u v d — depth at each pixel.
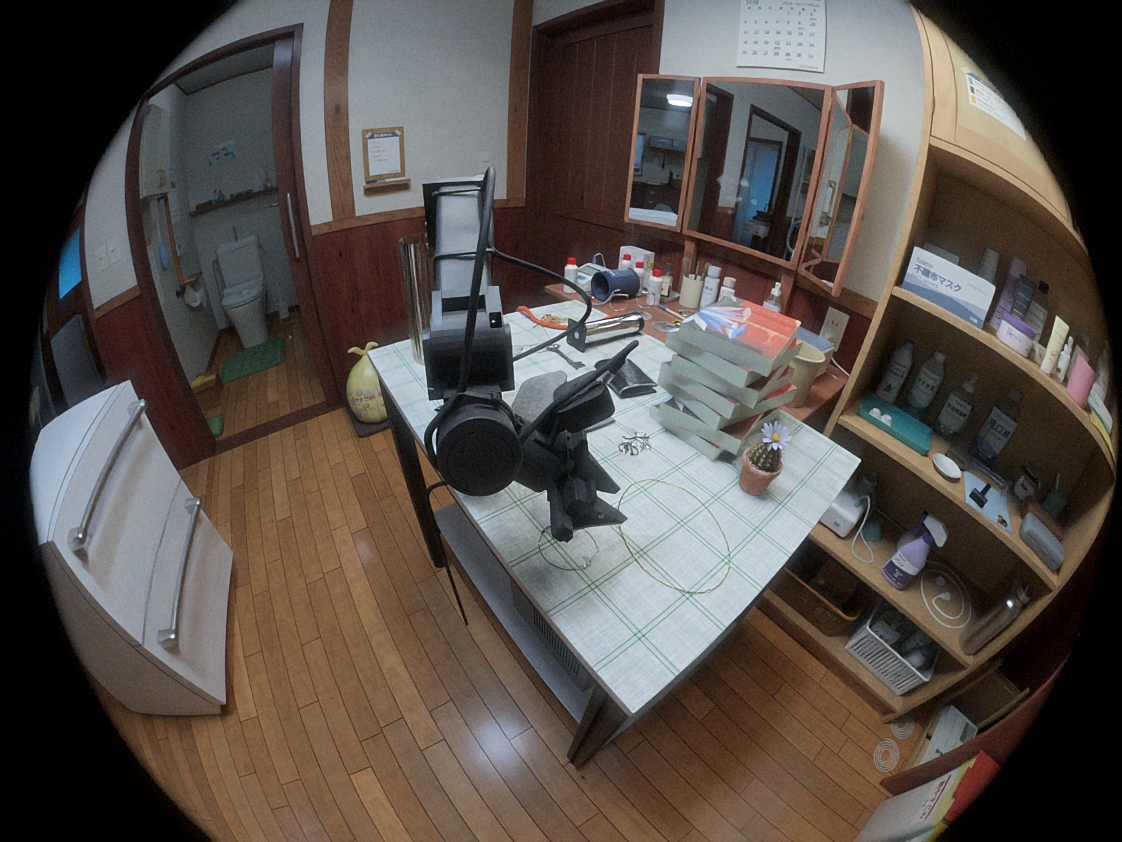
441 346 0.298
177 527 0.785
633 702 0.312
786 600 1.114
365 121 1.295
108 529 0.467
